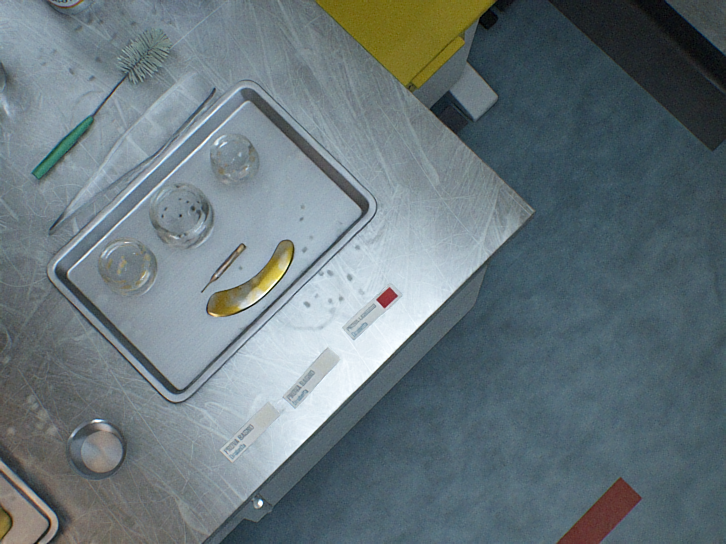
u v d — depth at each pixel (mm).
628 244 2663
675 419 2607
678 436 2601
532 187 2684
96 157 1775
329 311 1738
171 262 1750
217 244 1753
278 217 1758
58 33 1803
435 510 2585
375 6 2278
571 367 2625
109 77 1792
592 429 2606
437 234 1752
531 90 2716
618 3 2742
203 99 1786
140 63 1795
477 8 2287
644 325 2637
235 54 1795
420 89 2456
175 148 1743
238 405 1720
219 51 1796
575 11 2740
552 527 2577
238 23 1802
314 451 2305
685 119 2701
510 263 2660
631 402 2613
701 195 2676
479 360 2630
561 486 2589
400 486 2593
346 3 2280
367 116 1779
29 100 1789
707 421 2605
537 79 2719
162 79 1791
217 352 1730
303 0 1806
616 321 2639
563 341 2634
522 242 2666
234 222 1757
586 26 2735
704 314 2638
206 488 1704
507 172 2689
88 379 1728
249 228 1756
